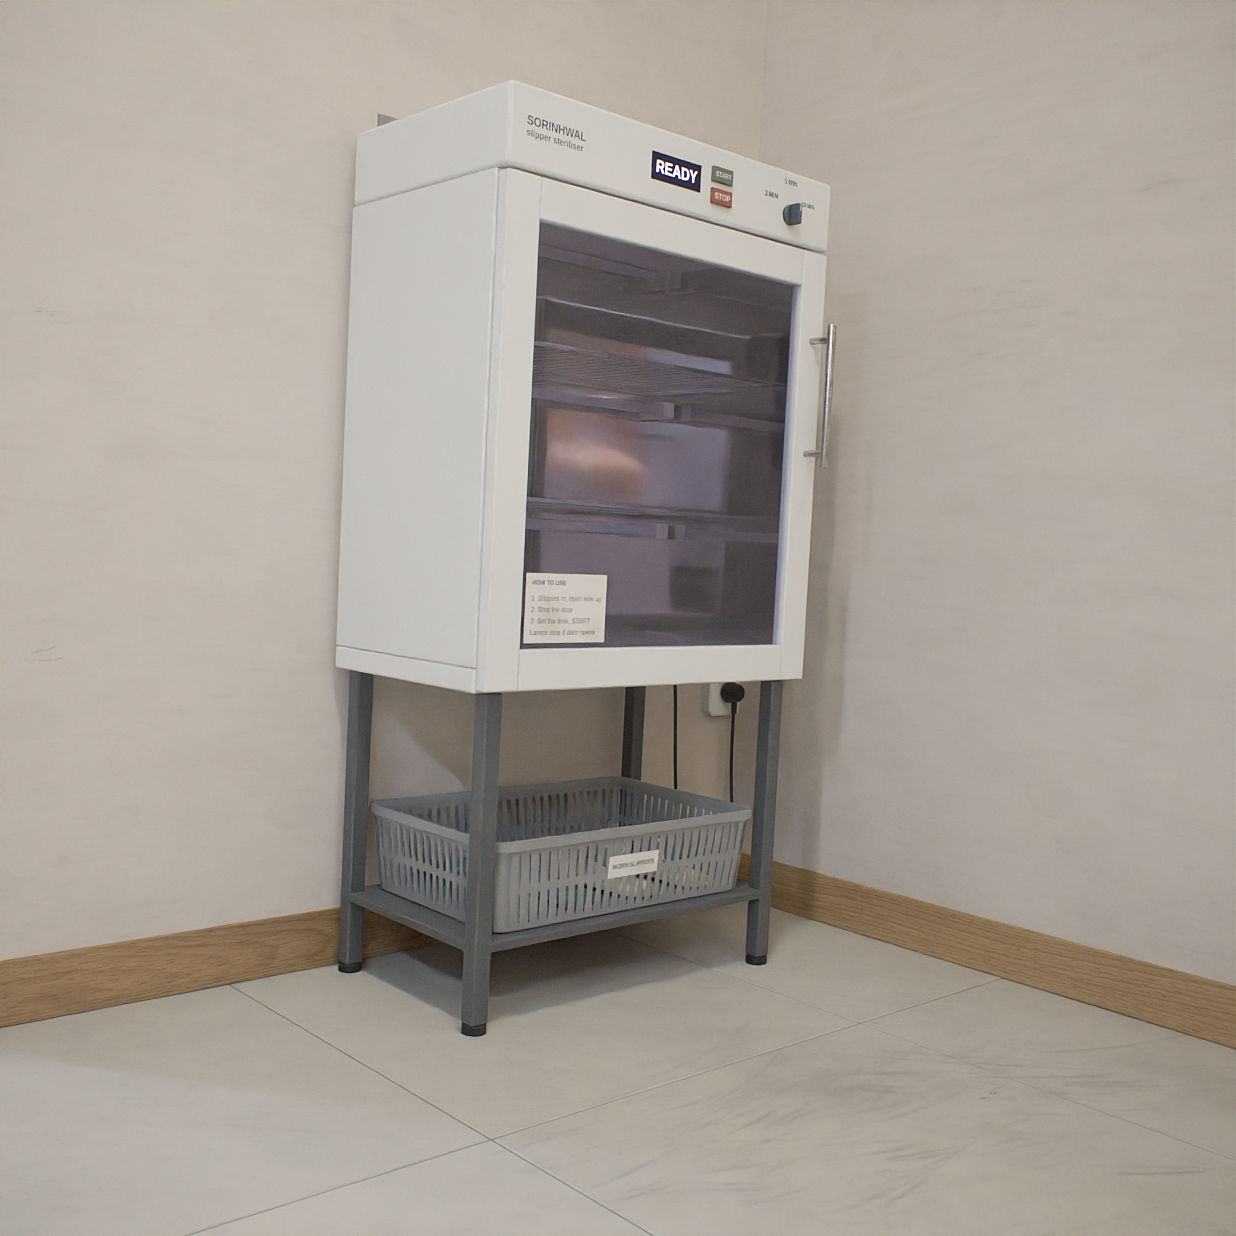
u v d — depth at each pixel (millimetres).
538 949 2038
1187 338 1811
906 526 2144
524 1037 1675
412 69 1900
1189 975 1803
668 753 2337
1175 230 1823
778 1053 1664
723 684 2384
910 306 2139
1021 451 1994
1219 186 1780
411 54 1897
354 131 1847
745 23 2327
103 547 1663
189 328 1714
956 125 2076
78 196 1612
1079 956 1919
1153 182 1846
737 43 2318
